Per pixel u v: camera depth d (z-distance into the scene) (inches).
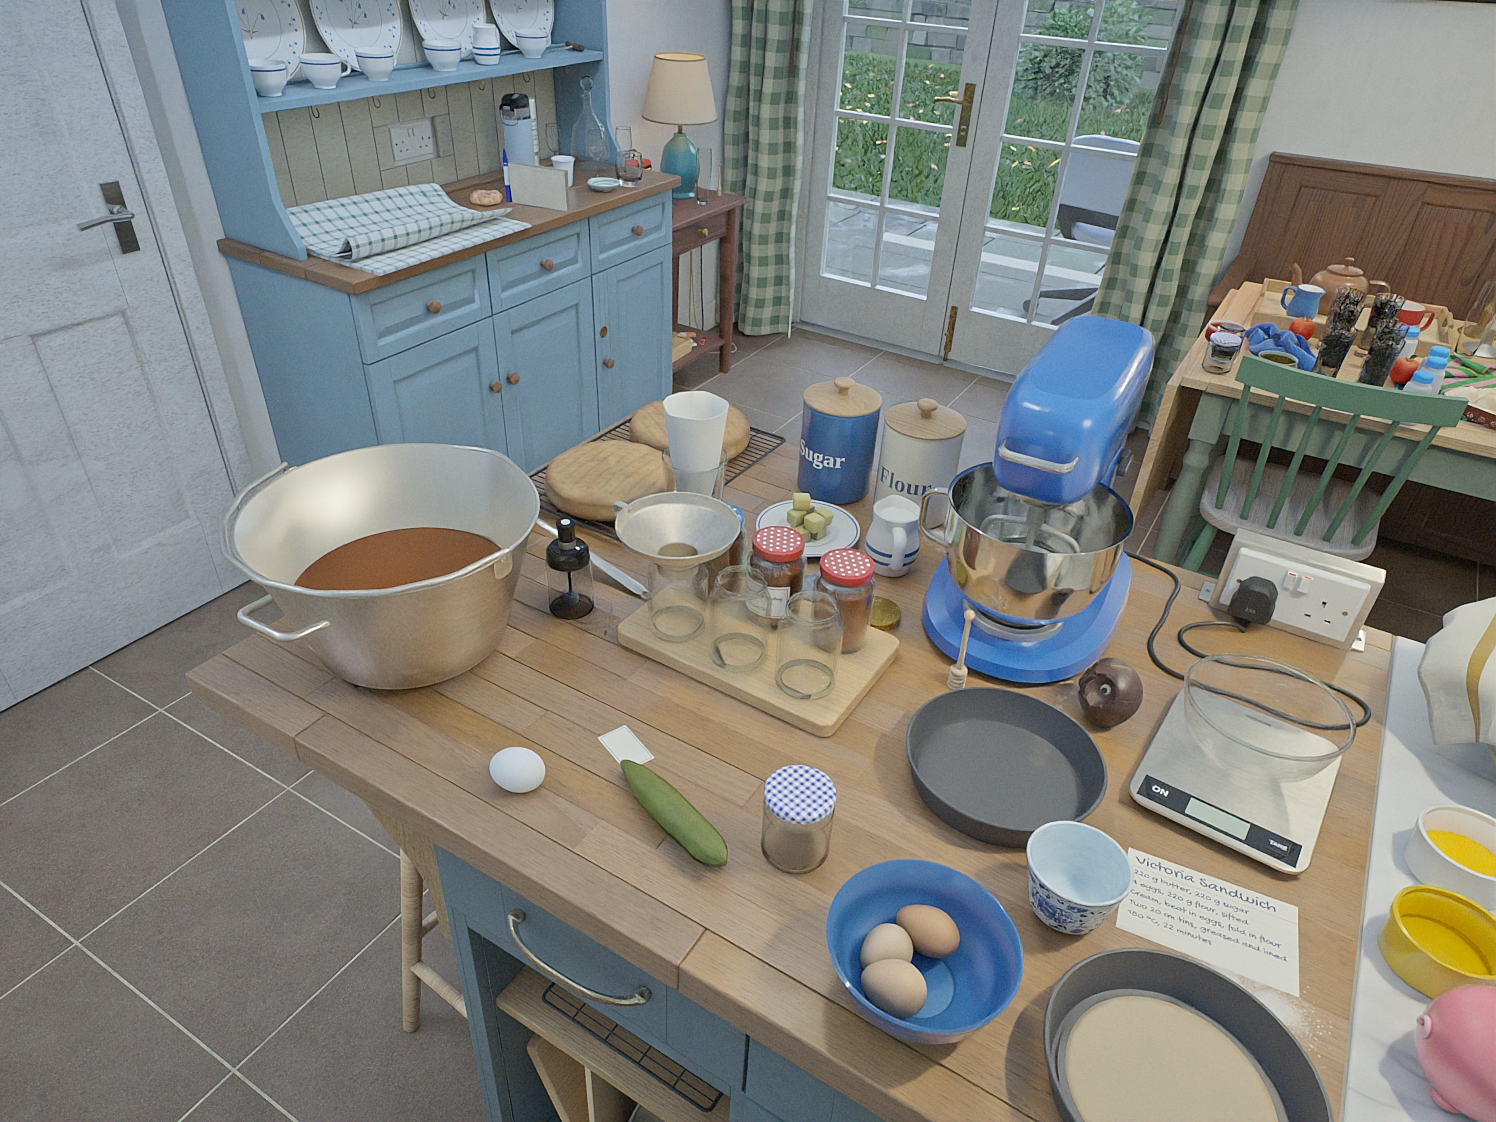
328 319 93.95
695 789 40.31
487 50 107.99
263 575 42.00
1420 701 46.81
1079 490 41.55
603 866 37.03
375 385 95.73
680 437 48.99
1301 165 125.16
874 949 32.67
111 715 93.02
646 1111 51.33
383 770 40.49
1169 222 136.17
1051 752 42.71
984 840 38.53
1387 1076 31.92
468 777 40.36
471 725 42.79
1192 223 135.24
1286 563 48.91
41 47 78.56
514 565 42.43
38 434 87.25
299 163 100.51
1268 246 131.03
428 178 114.50
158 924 75.36
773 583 46.24
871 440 57.60
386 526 48.49
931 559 54.86
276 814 84.19
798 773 36.68
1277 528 94.98
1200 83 122.42
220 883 78.45
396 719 42.91
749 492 60.04
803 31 146.88
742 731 43.16
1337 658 49.18
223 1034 68.65
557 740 42.26
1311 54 121.13
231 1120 64.16
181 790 85.99
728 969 33.78
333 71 92.82
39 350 85.59
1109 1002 33.26
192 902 76.99
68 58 80.27
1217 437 97.08
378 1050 68.06
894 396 158.06
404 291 95.04
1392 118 120.02
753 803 39.83
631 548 42.73
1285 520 96.27
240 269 97.49
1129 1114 30.31
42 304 84.23
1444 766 43.37
